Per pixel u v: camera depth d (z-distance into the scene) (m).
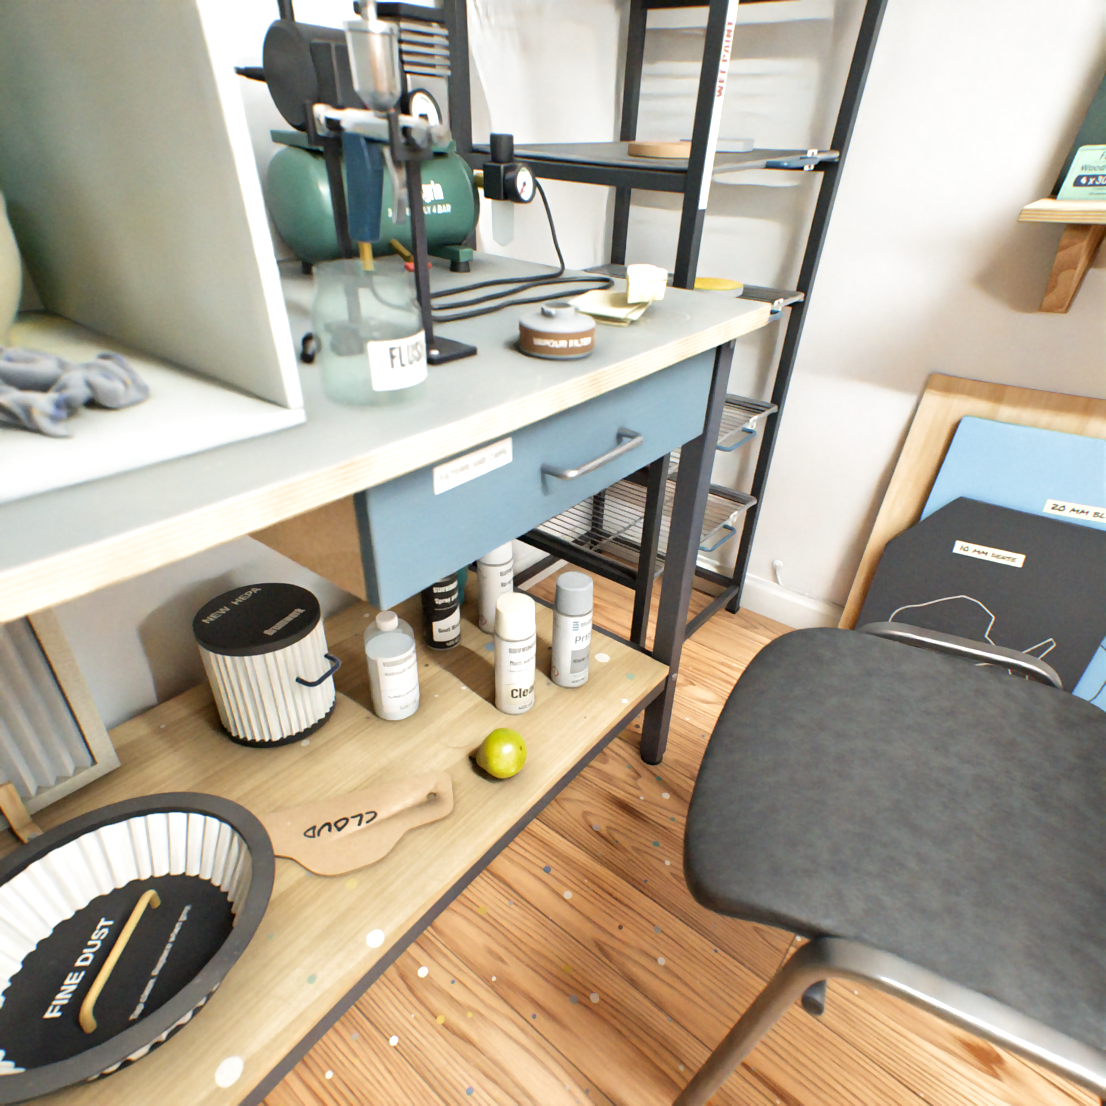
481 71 1.254
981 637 1.483
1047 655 1.428
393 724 1.122
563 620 1.132
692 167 0.993
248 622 1.016
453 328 0.803
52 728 0.948
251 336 0.523
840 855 0.696
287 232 0.910
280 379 0.524
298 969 0.813
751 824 0.740
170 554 0.424
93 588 0.399
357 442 0.522
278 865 0.915
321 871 0.902
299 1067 0.977
